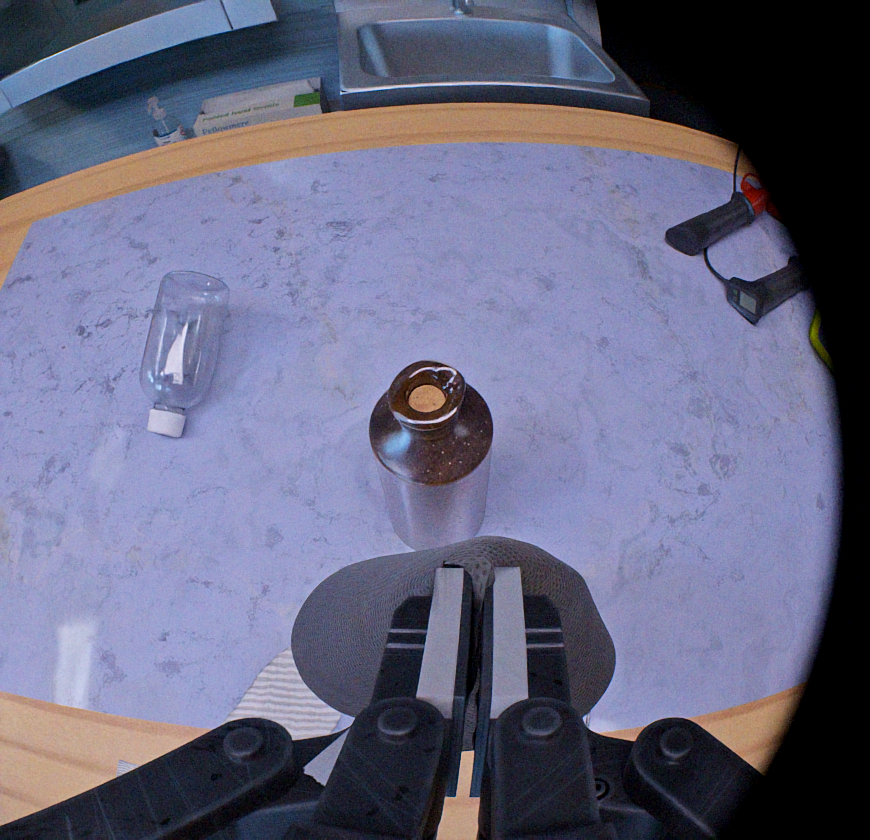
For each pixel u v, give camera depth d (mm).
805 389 348
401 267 525
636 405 405
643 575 354
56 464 542
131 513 494
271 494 465
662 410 396
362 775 62
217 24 731
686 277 435
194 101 1071
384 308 510
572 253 481
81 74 815
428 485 308
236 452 490
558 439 415
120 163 762
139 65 978
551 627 88
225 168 677
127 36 747
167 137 1051
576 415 418
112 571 476
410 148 601
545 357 446
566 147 545
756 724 271
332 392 488
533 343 454
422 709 71
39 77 809
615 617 350
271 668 403
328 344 510
